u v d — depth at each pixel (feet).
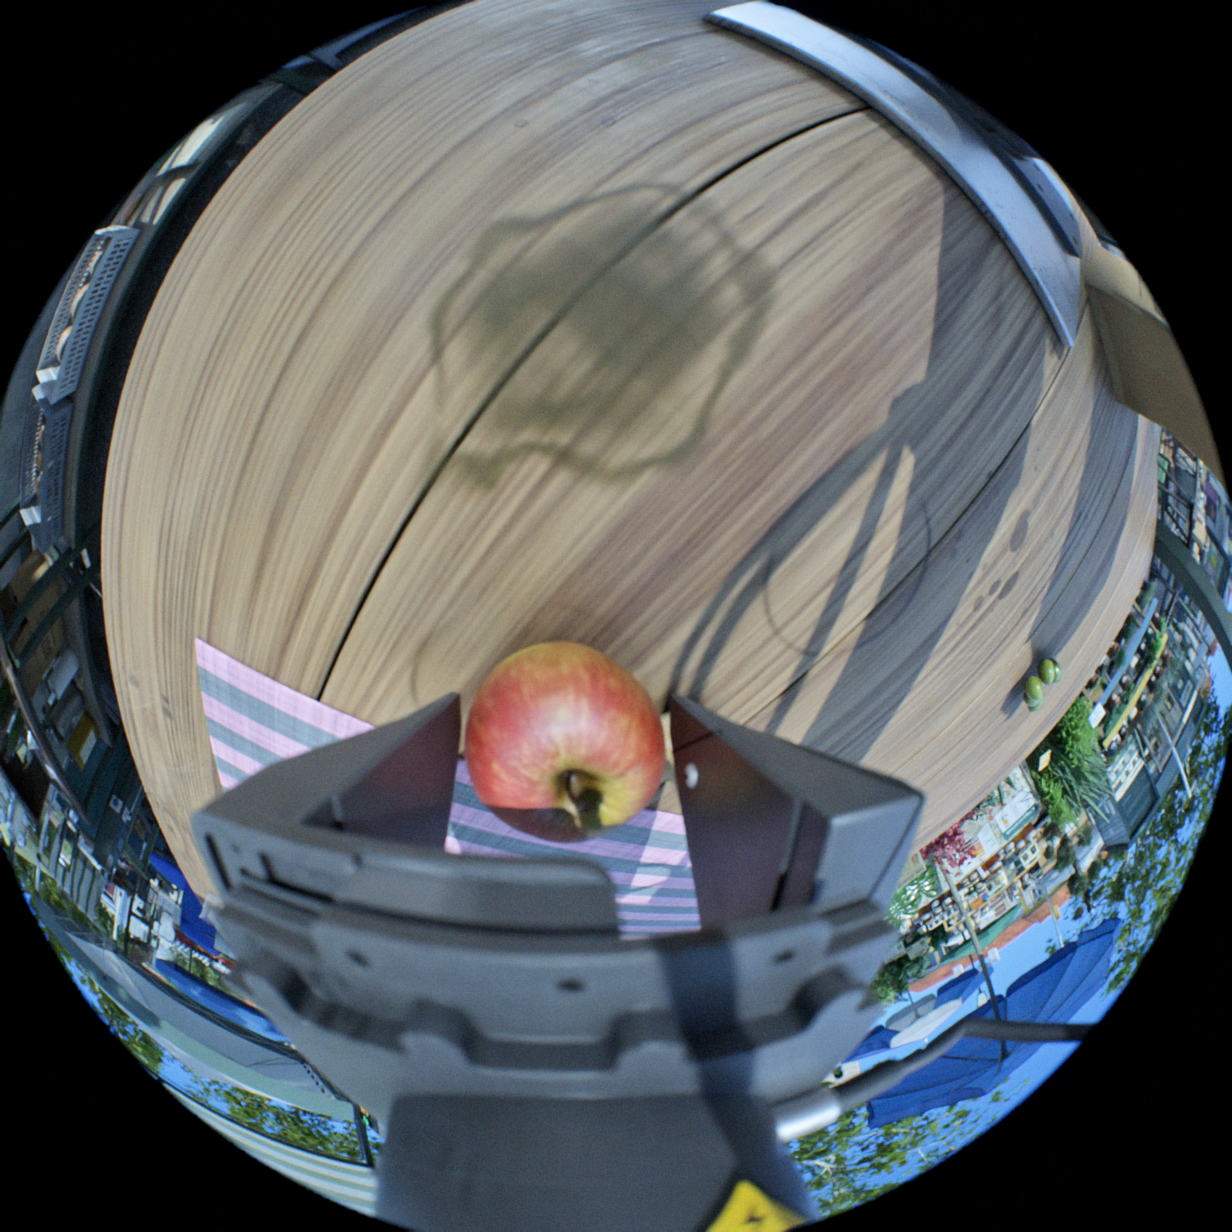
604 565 0.452
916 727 0.711
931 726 0.722
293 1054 6.314
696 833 0.317
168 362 0.229
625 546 0.442
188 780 0.642
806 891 0.168
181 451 0.299
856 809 0.166
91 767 3.146
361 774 0.200
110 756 3.423
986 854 5.257
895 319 0.305
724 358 0.341
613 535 0.434
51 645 1.772
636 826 0.743
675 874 0.906
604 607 0.481
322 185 0.174
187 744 0.568
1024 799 5.072
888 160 0.165
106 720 3.272
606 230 0.263
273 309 0.248
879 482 0.418
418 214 0.229
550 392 0.348
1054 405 0.332
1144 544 0.529
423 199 0.220
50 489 1.092
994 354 0.308
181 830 0.823
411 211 0.226
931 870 6.001
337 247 0.229
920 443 0.390
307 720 0.532
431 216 0.234
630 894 0.958
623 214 0.255
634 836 0.765
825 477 0.413
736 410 0.370
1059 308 0.194
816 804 0.177
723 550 0.454
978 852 5.447
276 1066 4.847
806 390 0.359
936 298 0.280
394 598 0.448
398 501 0.389
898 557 0.478
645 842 0.785
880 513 0.441
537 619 0.481
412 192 0.212
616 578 0.462
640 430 0.377
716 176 0.228
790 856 0.189
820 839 0.167
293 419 0.321
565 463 0.389
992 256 0.212
